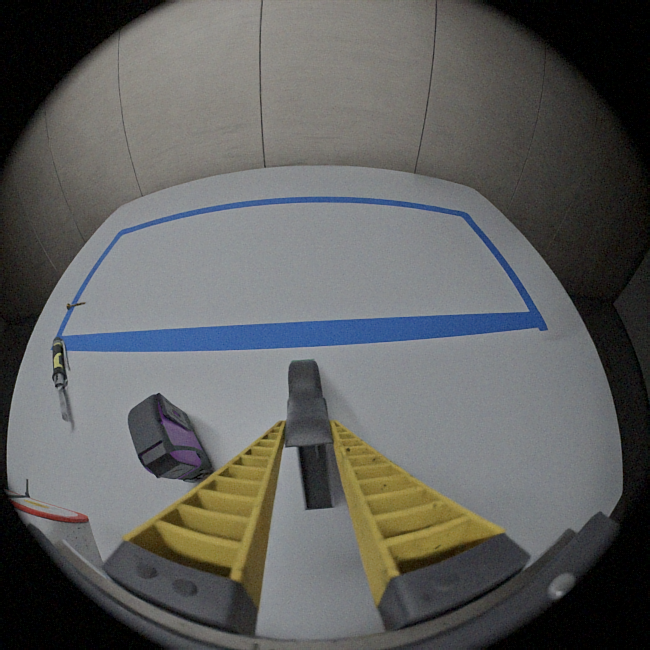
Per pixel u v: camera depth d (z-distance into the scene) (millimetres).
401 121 623
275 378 265
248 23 211
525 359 284
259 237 427
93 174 521
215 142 643
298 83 491
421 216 513
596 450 156
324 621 87
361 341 298
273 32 275
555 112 302
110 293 341
